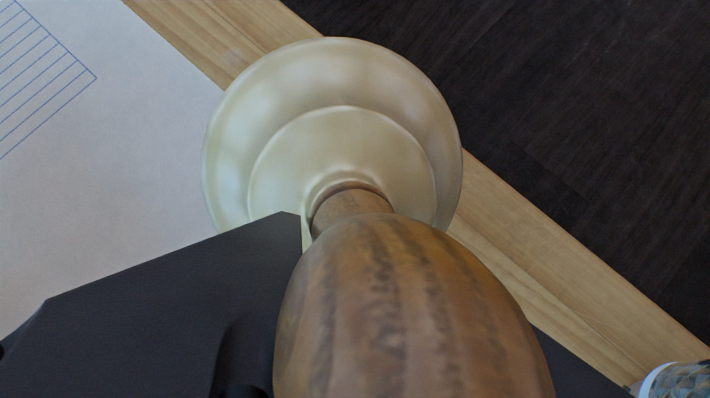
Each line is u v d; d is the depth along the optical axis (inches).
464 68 46.94
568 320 9.30
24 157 10.21
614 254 41.88
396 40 47.80
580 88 46.37
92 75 10.76
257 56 10.91
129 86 10.68
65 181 10.06
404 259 2.03
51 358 2.30
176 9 11.25
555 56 47.34
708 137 44.99
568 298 9.42
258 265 3.58
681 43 47.82
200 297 3.05
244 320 2.99
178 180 10.07
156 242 9.70
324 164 4.95
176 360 2.52
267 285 3.38
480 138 44.90
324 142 5.03
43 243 9.69
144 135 10.35
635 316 9.32
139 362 2.43
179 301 2.96
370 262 2.05
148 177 10.09
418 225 2.49
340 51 6.74
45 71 10.78
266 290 3.32
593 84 46.50
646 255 41.86
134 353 2.48
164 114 10.49
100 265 9.57
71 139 10.32
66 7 11.26
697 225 42.62
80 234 9.75
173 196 9.97
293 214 4.57
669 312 40.50
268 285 3.38
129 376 2.34
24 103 10.56
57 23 11.14
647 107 45.83
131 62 10.85
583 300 9.41
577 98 46.07
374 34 47.99
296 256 3.86
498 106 45.82
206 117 10.47
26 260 9.60
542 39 47.88
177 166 10.16
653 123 45.37
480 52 47.44
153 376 2.38
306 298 2.10
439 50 47.50
